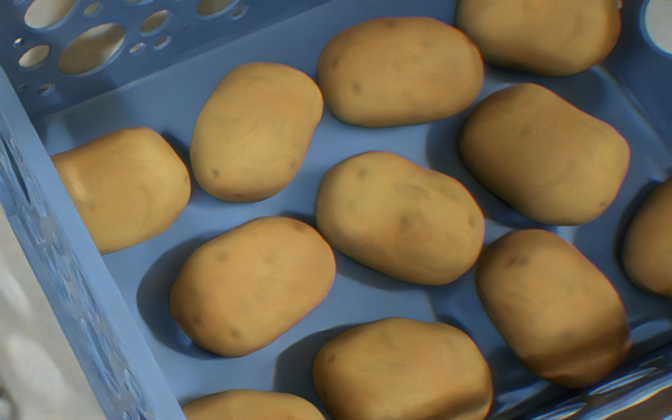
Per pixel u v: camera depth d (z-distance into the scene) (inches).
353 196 18.78
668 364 16.77
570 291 17.83
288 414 17.24
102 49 21.82
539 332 17.94
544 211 19.40
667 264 18.39
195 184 20.63
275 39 21.77
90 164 18.58
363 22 20.32
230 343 18.26
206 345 18.48
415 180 18.62
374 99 19.74
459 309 19.82
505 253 18.42
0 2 16.48
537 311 17.84
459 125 21.14
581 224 19.58
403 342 17.64
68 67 21.66
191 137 20.97
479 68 19.55
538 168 18.95
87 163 18.60
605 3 19.89
